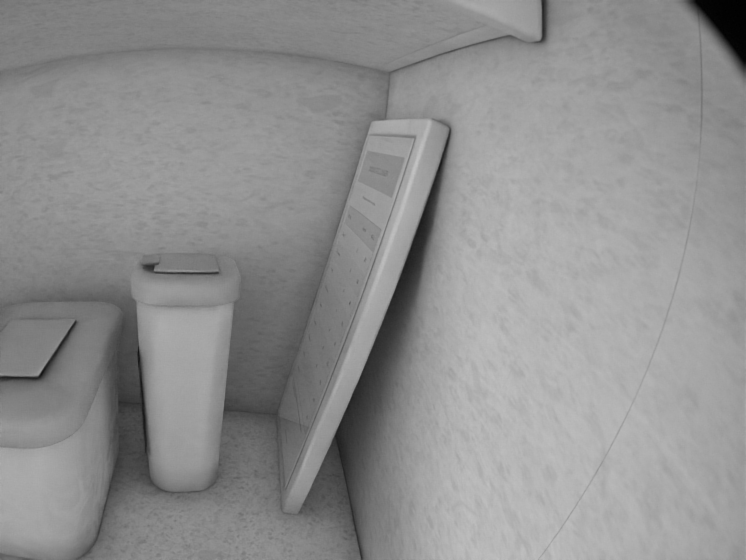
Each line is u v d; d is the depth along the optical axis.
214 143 0.480
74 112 0.446
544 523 0.187
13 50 0.299
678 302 0.100
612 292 0.141
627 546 0.124
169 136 0.474
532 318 0.209
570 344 0.175
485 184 0.248
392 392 0.444
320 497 0.566
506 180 0.220
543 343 0.199
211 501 0.547
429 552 0.322
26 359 0.390
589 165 0.139
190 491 0.554
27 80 0.410
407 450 0.393
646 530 0.114
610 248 0.138
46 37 0.279
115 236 0.550
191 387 0.462
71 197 0.516
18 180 0.495
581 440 0.165
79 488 0.399
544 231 0.189
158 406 0.473
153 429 0.496
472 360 0.281
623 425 0.136
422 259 0.371
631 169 0.110
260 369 0.665
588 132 0.132
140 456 0.602
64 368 0.389
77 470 0.386
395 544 0.396
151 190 0.515
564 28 0.114
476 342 0.276
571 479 0.170
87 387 0.373
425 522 0.337
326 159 0.488
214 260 0.436
